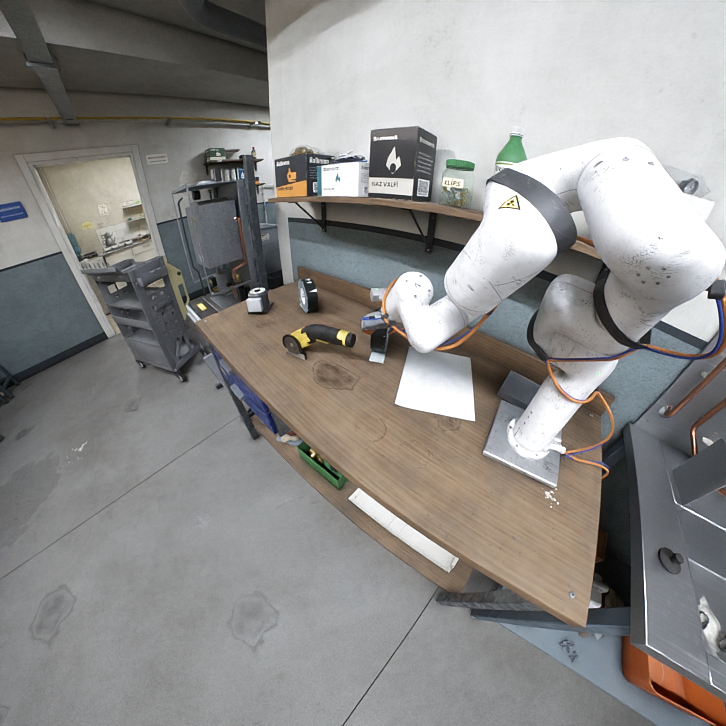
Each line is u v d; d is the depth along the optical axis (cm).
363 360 76.8
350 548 100.6
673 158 25.4
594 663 42.8
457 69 40.8
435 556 85.6
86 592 59.3
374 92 56.4
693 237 8.9
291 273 135.4
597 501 38.8
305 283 91.5
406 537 92.9
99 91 116.5
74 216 256.3
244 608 72.7
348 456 50.7
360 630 70.9
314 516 112.6
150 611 62.2
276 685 51.7
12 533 64.8
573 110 32.5
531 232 17.8
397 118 58.1
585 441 52.1
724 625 20.5
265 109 248.9
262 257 119.3
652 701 30.5
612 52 22.5
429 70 44.4
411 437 55.2
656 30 17.0
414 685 54.1
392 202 55.5
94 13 52.6
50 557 64.1
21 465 93.9
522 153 38.9
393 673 57.7
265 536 101.0
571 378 36.9
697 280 10.4
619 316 21.1
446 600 70.6
